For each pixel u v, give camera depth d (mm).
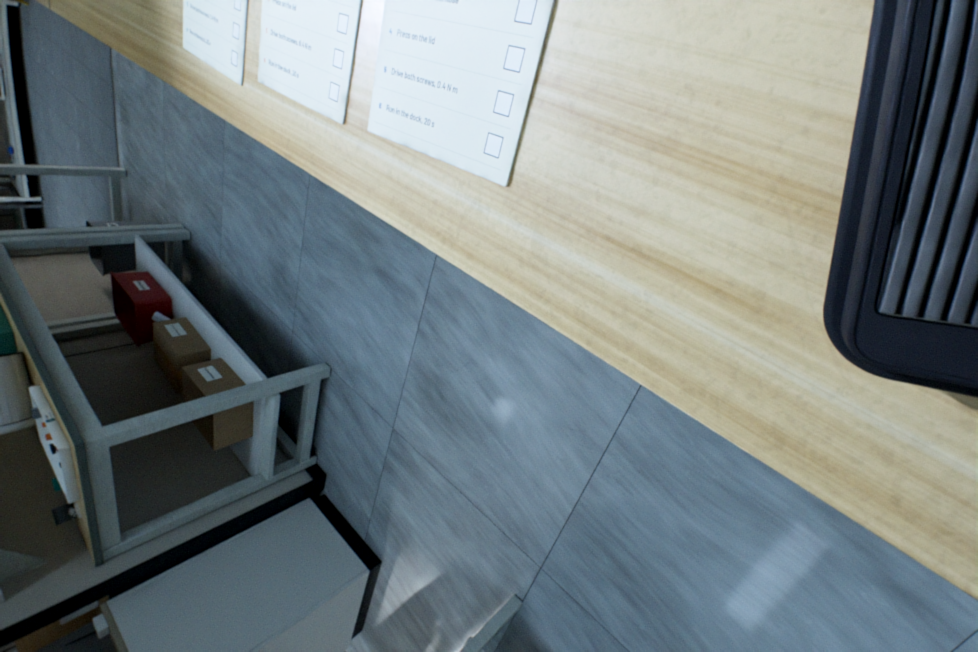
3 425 1641
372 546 2158
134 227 2615
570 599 1461
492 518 1611
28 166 2884
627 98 179
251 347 2545
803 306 156
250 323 2494
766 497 1037
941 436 140
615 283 197
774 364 165
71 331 2556
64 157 4266
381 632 2271
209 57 371
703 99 163
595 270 201
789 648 1068
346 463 2153
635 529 1264
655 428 1171
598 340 207
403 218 270
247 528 2081
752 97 154
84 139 3756
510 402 1455
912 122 97
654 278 186
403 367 1751
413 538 1935
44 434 1704
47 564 1636
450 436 1662
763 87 151
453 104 229
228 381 1979
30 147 5126
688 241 175
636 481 1234
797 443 165
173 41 409
